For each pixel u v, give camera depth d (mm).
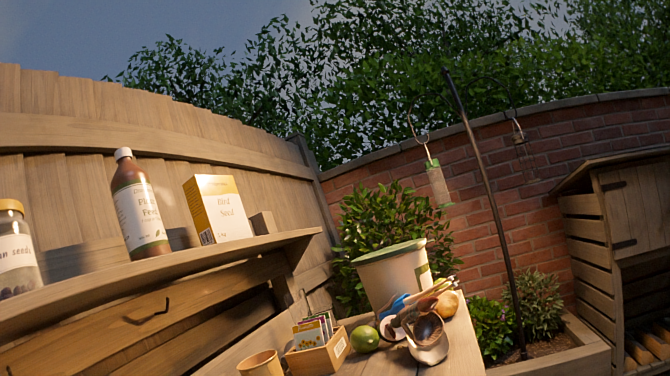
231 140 1010
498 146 1415
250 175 1100
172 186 721
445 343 542
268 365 566
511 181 1453
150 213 416
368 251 1356
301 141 1617
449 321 681
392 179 1637
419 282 742
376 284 754
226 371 613
